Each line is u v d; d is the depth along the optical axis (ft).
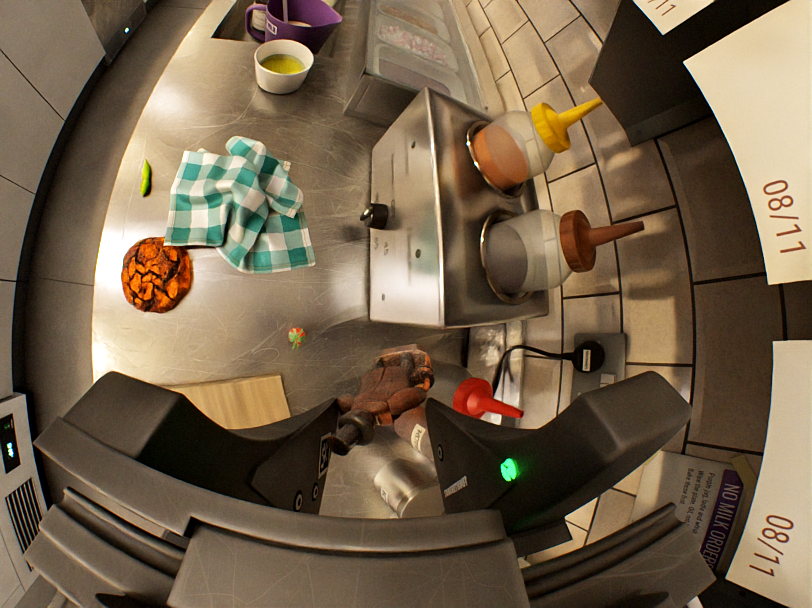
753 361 0.320
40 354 1.709
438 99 0.814
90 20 1.653
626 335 0.810
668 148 0.659
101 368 0.586
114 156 2.715
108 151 2.662
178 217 0.832
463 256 0.719
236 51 1.033
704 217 0.542
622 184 0.886
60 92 1.692
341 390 1.002
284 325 0.961
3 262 1.261
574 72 1.050
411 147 0.866
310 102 1.174
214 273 0.877
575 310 1.096
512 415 0.564
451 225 0.720
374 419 0.331
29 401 1.394
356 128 1.260
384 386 0.391
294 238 1.036
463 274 0.708
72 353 2.010
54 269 2.051
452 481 0.231
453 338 1.282
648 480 0.515
